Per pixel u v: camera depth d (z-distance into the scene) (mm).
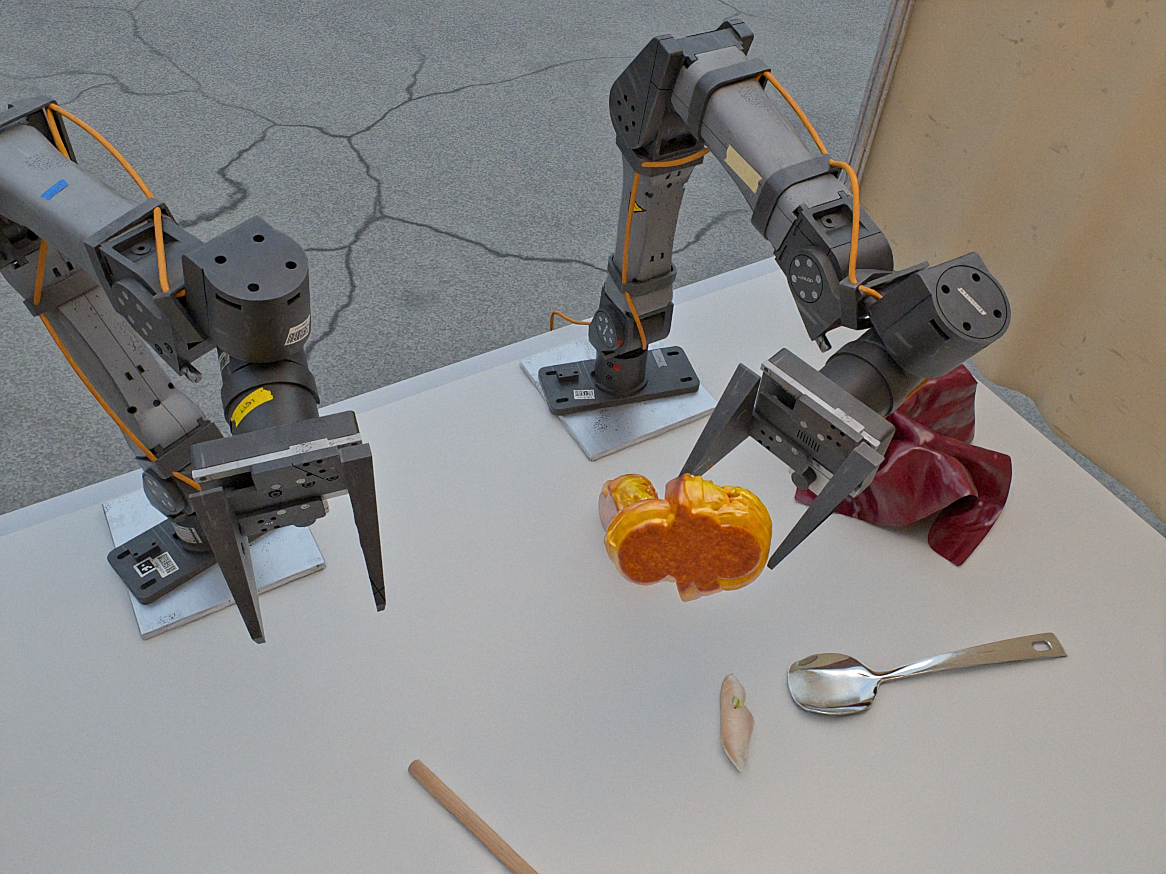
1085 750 868
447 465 1062
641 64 794
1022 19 999
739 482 1066
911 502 991
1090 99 970
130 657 885
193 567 932
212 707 855
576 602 949
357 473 576
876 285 669
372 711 860
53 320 796
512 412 1123
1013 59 1021
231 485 587
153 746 828
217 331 581
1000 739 871
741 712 853
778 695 890
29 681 864
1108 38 932
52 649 886
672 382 1143
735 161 753
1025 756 861
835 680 902
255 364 605
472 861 776
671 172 882
